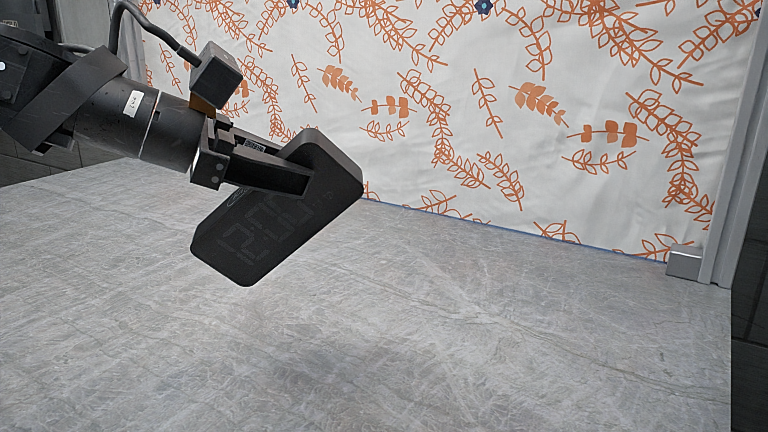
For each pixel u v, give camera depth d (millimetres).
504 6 816
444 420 496
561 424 494
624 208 815
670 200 780
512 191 894
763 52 647
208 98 391
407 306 681
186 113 432
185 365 562
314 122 1052
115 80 415
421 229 913
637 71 754
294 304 679
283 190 463
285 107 1076
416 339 614
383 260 801
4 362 561
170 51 1188
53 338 601
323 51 995
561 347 606
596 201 832
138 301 678
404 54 918
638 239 818
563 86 807
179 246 831
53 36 1843
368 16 931
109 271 751
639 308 688
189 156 434
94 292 697
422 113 933
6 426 478
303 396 522
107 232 874
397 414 502
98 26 1703
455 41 868
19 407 500
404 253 824
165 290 705
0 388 523
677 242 792
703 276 750
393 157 987
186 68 1179
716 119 724
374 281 740
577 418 502
